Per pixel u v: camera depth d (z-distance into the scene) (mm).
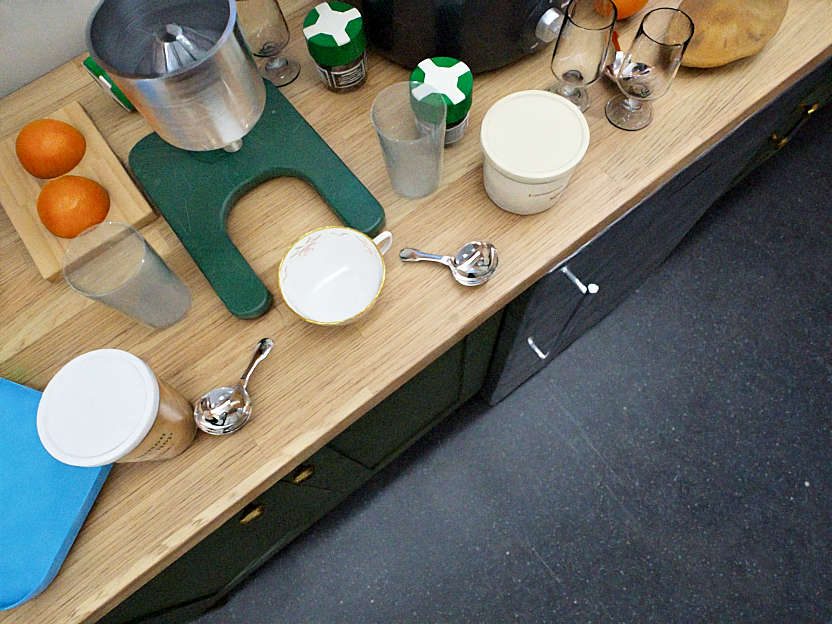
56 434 398
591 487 1314
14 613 455
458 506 1313
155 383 412
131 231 577
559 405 1389
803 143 1637
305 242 509
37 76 667
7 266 575
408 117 622
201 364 526
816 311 1447
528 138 509
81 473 492
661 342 1436
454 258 547
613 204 568
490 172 530
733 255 1516
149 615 836
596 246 648
